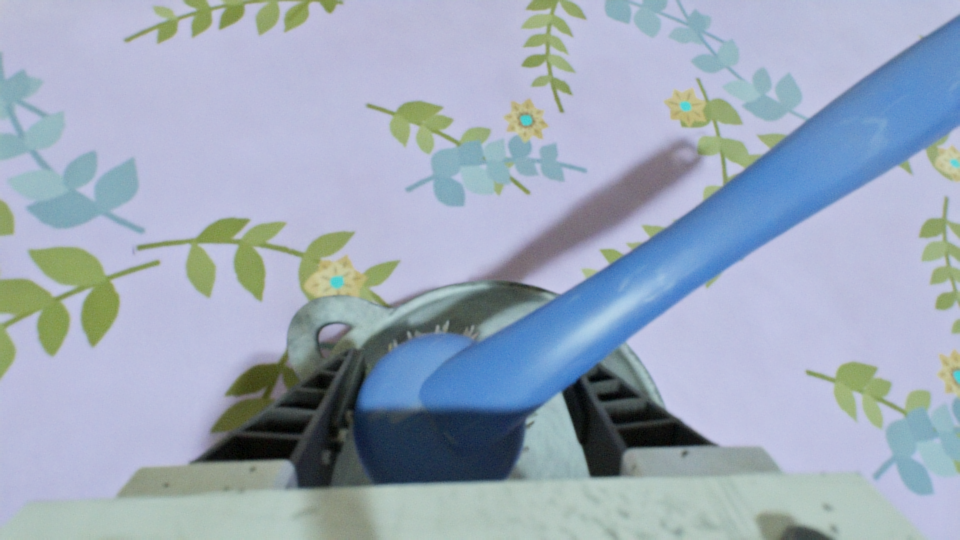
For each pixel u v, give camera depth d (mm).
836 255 318
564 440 239
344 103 302
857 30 387
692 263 113
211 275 258
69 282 248
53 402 230
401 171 293
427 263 277
